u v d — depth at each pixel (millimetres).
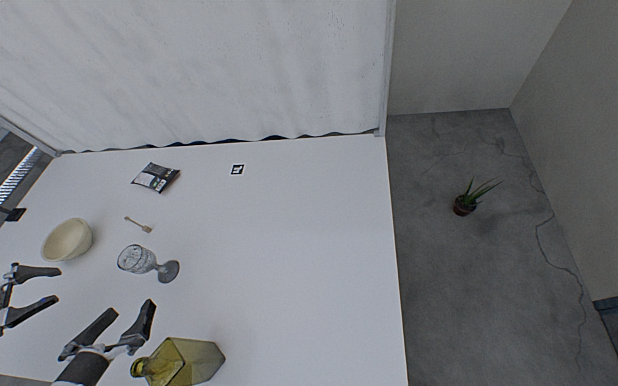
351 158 924
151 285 803
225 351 667
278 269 757
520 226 1466
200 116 984
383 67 728
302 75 789
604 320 1164
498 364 1170
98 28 723
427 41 1574
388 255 721
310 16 656
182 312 741
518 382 1127
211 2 646
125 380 674
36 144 1171
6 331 810
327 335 645
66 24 725
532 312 1248
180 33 707
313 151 974
